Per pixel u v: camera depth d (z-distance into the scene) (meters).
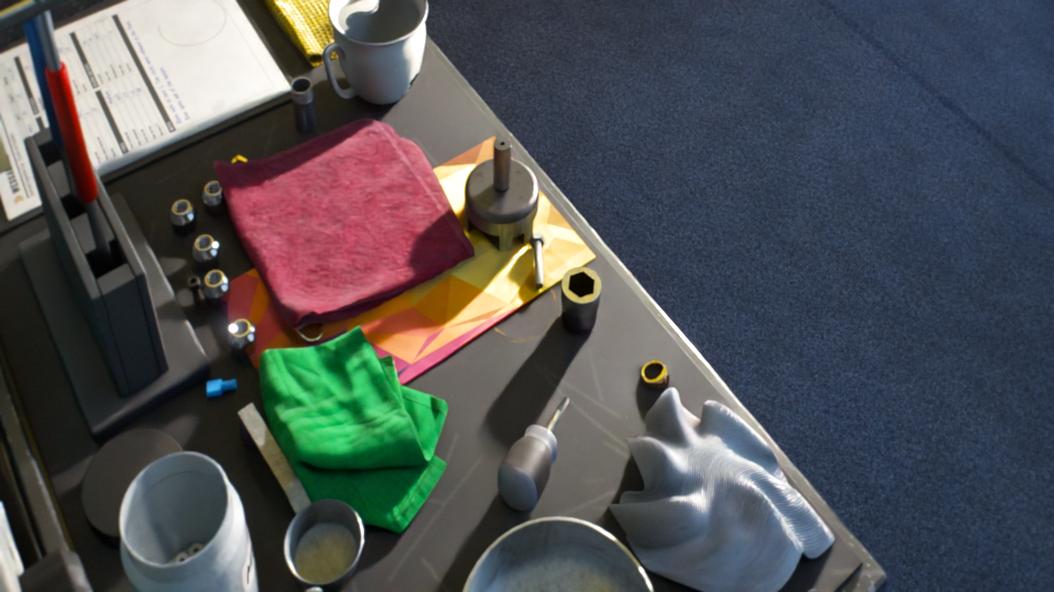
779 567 0.734
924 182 2.466
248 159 0.977
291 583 0.724
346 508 0.740
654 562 0.744
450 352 0.852
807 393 2.063
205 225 0.922
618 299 0.902
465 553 0.746
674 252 2.273
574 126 2.506
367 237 0.911
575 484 0.786
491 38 2.694
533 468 0.752
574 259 0.924
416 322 0.869
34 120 0.983
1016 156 2.547
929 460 1.985
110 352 0.762
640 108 2.563
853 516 1.899
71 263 0.776
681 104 2.583
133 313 0.760
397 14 1.052
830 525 0.780
